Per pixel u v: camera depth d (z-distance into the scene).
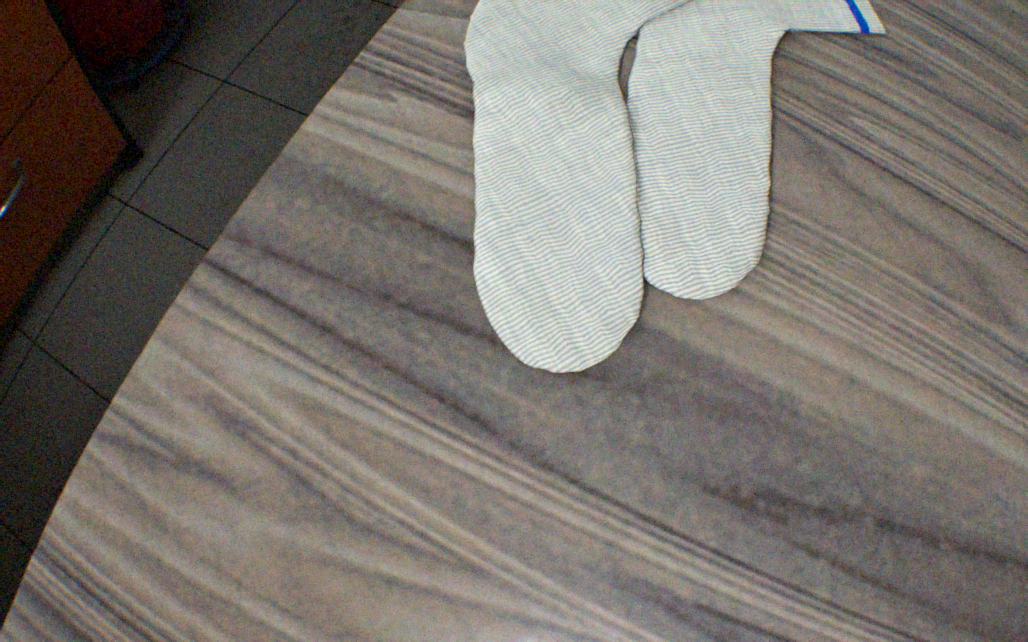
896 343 0.297
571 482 0.273
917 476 0.274
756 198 0.318
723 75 0.344
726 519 0.268
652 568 0.261
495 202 0.311
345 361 0.289
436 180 0.321
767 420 0.283
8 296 1.002
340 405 0.282
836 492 0.272
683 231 0.310
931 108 0.349
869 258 0.312
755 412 0.284
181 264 1.149
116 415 0.276
